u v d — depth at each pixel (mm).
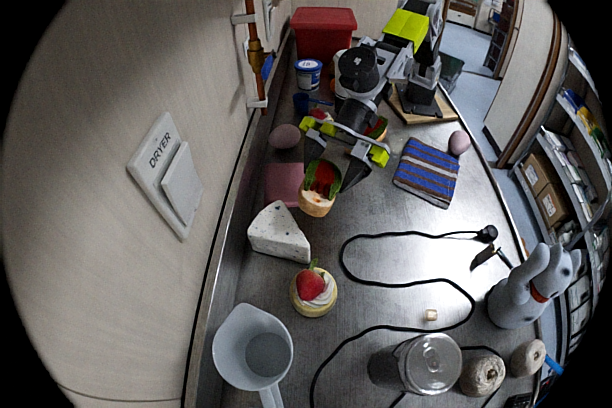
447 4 2294
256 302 398
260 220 415
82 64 110
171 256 251
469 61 3329
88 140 132
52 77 85
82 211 130
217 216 386
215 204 377
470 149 620
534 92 1270
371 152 374
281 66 779
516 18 2079
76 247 123
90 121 131
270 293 408
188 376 243
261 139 567
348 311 387
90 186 137
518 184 1728
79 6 80
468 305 376
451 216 491
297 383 320
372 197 525
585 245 1054
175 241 260
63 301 103
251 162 491
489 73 3114
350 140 390
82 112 121
